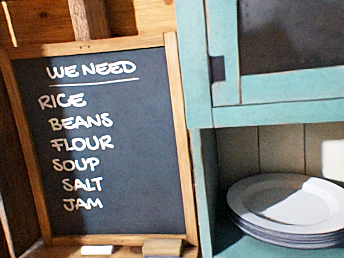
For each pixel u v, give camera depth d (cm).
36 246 108.7
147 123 82.2
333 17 42.0
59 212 94.7
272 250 57.1
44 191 93.3
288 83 44.4
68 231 95.9
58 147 88.9
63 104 85.1
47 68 83.1
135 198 88.9
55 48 80.0
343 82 43.2
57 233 96.7
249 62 45.3
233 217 62.3
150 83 79.2
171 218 88.5
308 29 42.9
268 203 67.0
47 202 94.4
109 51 78.9
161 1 88.8
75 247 94.8
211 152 66.5
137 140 84.1
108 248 88.7
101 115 84.0
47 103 85.9
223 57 44.9
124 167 87.0
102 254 89.0
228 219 68.0
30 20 97.3
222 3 43.2
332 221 56.7
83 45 78.5
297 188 72.4
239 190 71.1
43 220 94.9
